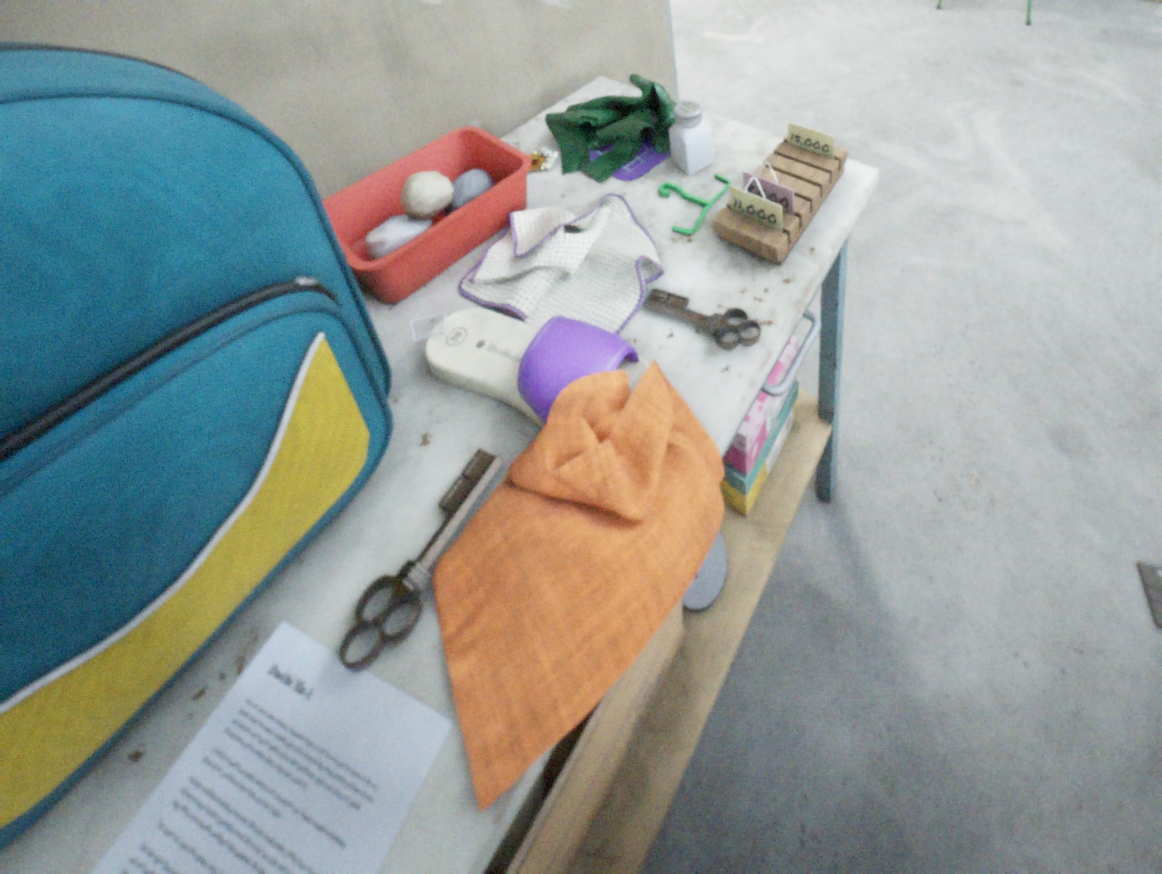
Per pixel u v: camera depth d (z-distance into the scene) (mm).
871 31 2892
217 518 346
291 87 680
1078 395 1224
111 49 546
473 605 392
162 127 338
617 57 1171
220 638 384
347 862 302
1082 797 754
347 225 688
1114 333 1350
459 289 634
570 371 485
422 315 608
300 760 334
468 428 501
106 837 313
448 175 786
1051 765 779
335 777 328
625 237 678
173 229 343
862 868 712
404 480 466
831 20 3032
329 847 307
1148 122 2104
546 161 833
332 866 301
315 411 391
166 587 328
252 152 384
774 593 950
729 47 2788
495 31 909
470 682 357
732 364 546
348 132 745
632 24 1192
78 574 297
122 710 321
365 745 339
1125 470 1093
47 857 308
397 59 783
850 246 1621
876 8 3155
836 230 696
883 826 739
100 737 315
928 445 1146
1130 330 1356
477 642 375
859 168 800
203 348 339
